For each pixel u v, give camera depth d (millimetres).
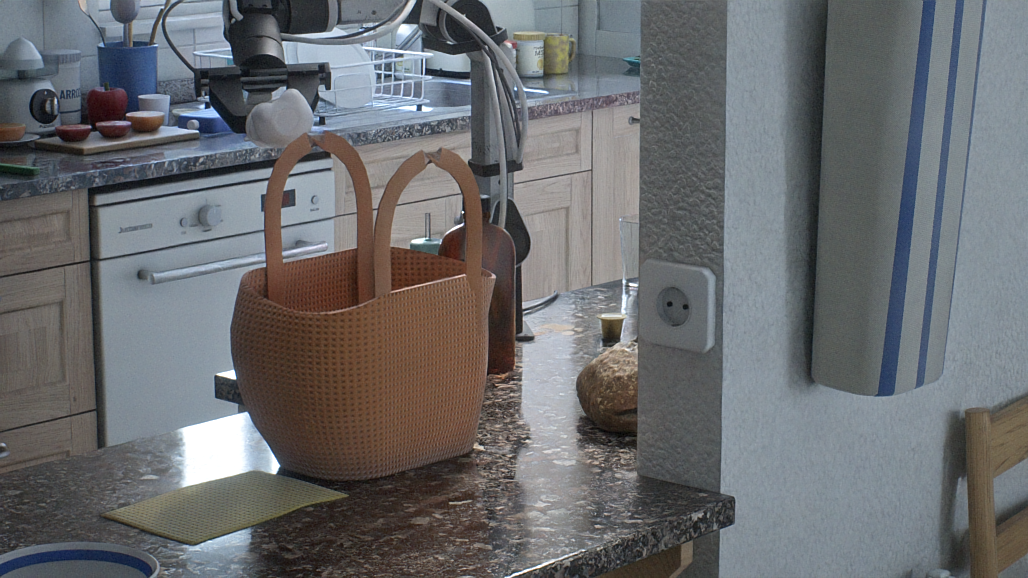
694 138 2244
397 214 4924
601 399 2505
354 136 4749
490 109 2893
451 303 2324
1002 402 2683
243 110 2588
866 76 2253
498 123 2774
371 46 5462
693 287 2253
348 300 2447
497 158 2906
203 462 2351
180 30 5178
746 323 2280
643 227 2295
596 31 6179
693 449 2291
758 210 2275
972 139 2568
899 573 2551
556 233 5325
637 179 5529
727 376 2265
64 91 4794
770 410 2327
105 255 4309
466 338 2346
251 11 2712
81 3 4868
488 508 2217
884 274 2283
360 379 2242
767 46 2258
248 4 2713
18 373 4208
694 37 2229
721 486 2277
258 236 4606
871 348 2301
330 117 4984
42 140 4499
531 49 5643
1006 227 2646
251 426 2488
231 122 2605
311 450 2269
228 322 4568
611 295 3204
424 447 2333
